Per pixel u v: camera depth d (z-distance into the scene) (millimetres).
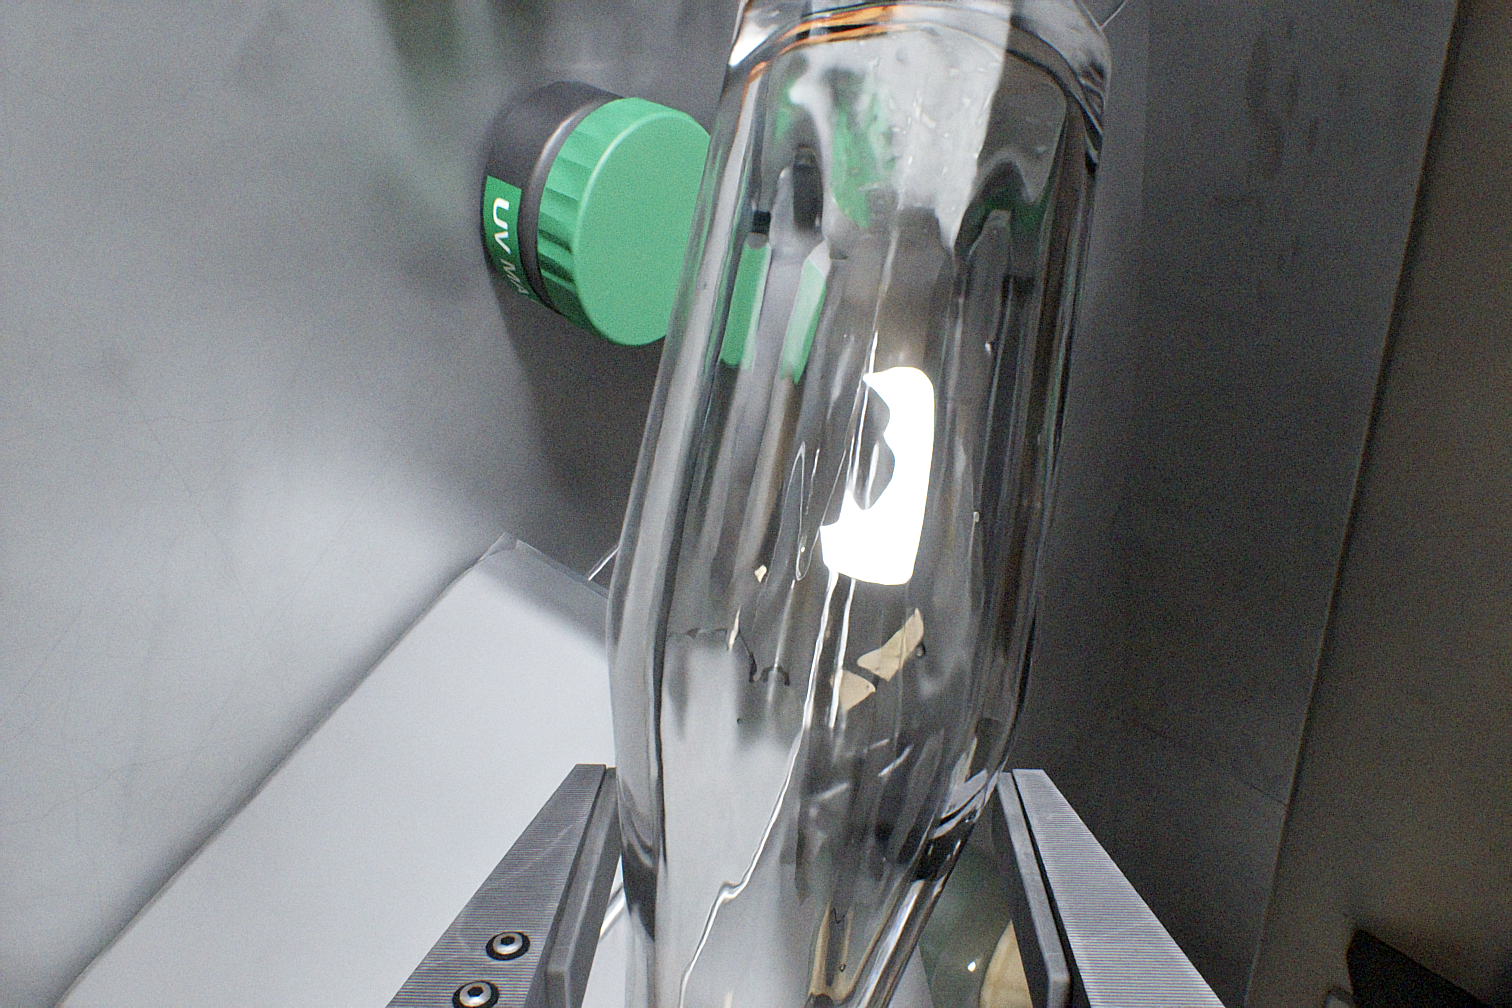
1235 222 510
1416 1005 783
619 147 240
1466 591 591
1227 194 504
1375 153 451
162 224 210
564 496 311
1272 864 779
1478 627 599
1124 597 710
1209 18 463
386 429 261
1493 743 639
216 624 245
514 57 254
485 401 280
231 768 259
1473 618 598
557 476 307
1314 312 510
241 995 231
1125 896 108
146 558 228
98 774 236
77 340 205
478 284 267
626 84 281
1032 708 650
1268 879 792
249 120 215
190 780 252
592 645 264
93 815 238
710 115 306
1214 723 730
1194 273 540
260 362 233
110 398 213
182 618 238
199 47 205
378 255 245
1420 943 785
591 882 112
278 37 214
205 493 233
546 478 304
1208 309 546
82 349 206
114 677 231
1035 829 119
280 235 227
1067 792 755
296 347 238
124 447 218
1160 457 624
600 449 316
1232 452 589
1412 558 601
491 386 280
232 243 221
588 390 305
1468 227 482
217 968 236
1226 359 557
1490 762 648
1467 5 411
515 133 252
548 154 247
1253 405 562
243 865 250
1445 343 519
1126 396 601
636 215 250
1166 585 682
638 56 281
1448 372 526
